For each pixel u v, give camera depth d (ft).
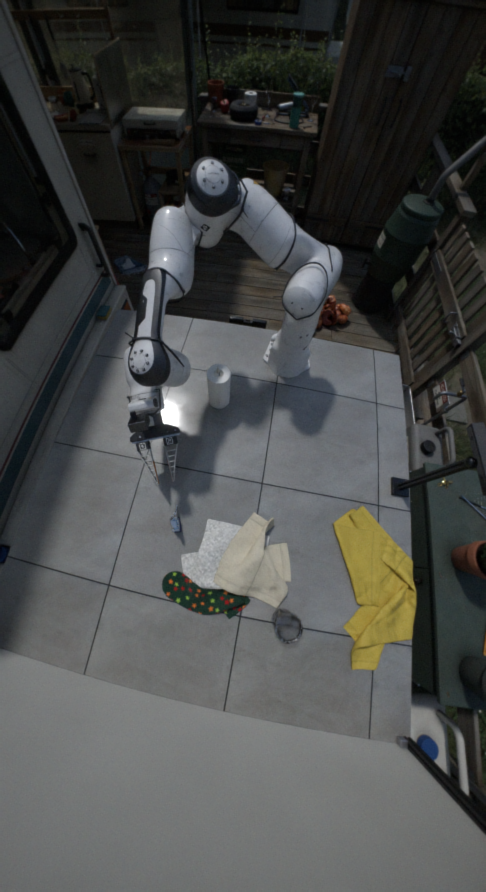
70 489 2.557
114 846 0.910
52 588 2.236
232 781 1.316
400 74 4.870
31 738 1.301
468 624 2.564
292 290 1.891
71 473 2.616
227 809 1.153
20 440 3.338
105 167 7.108
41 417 3.659
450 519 2.961
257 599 2.237
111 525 2.443
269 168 7.568
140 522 2.458
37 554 2.335
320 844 1.055
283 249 1.854
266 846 1.014
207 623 2.166
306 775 1.438
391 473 2.650
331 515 2.497
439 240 5.272
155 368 1.677
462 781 2.455
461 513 2.986
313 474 2.639
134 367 1.688
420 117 5.413
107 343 3.215
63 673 1.953
